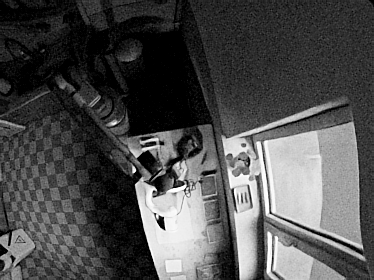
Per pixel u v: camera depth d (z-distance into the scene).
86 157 2.249
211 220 1.448
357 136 0.277
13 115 1.521
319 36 0.307
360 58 0.234
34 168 2.153
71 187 2.207
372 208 0.251
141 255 2.242
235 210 1.245
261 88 0.717
